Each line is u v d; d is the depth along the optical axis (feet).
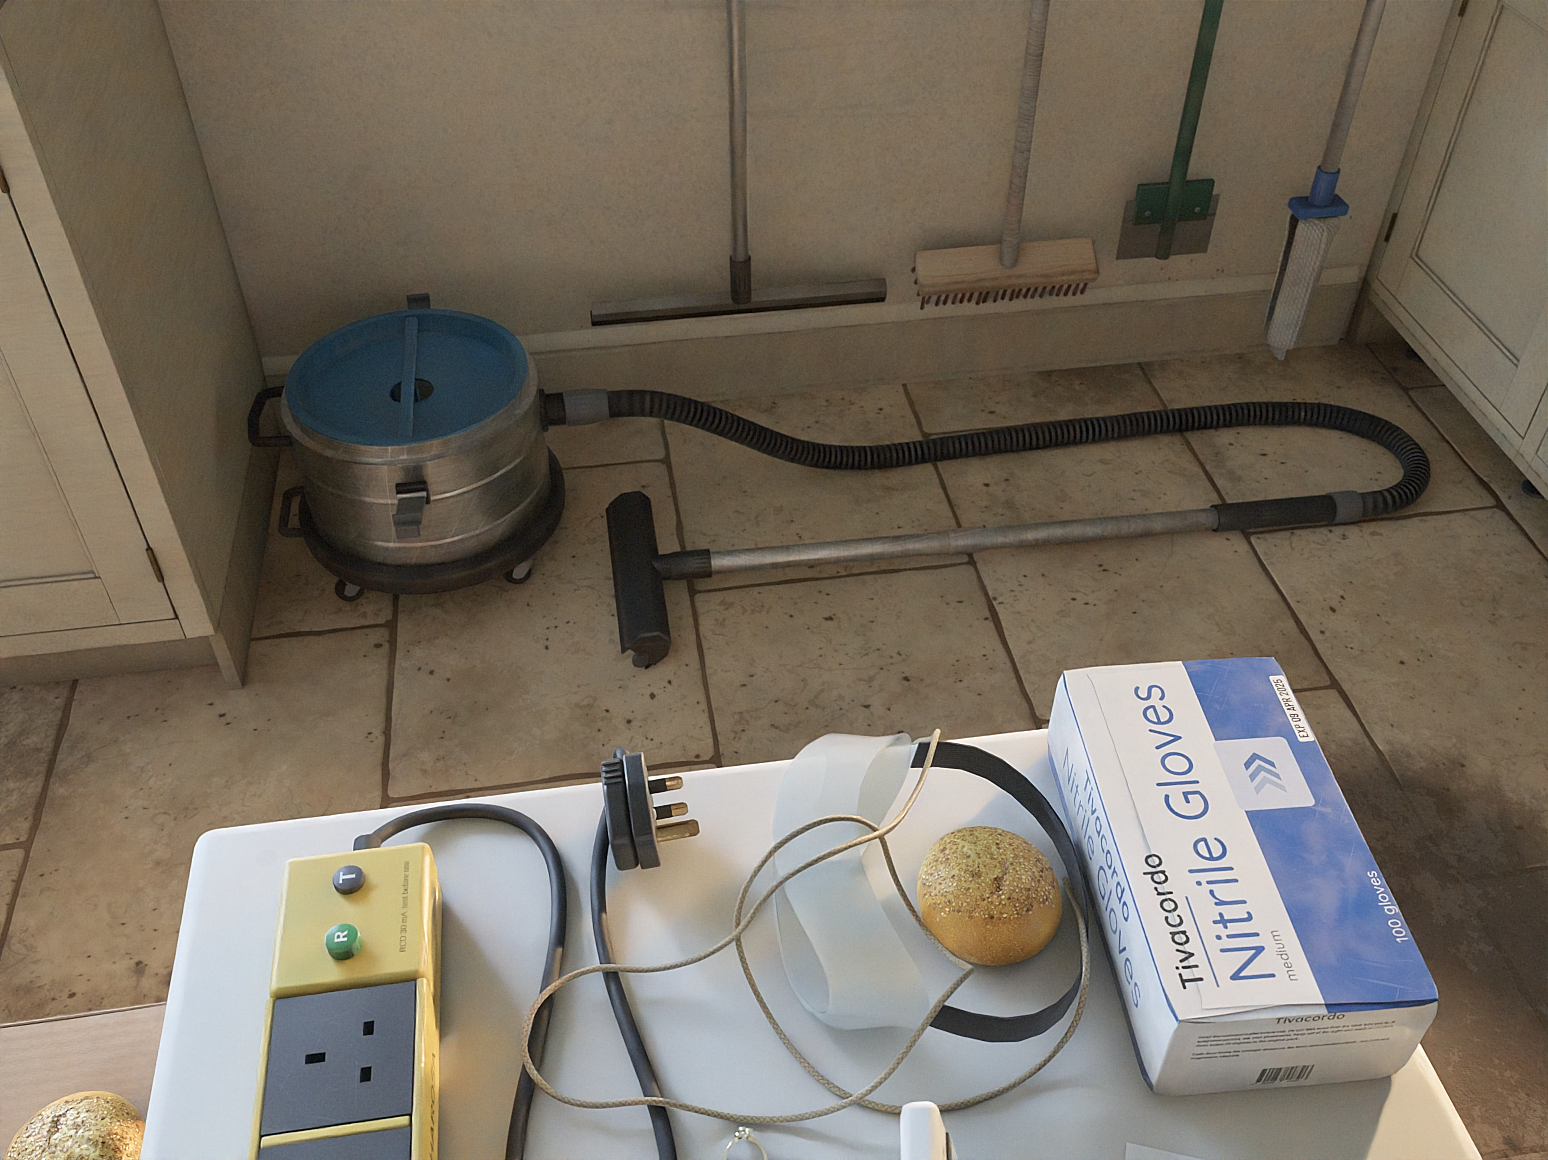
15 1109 2.603
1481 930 5.176
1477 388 6.913
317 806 5.592
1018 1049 2.190
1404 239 7.378
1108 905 2.272
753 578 6.579
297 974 2.120
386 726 5.909
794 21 6.354
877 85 6.619
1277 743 2.367
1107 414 7.533
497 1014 2.233
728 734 5.869
